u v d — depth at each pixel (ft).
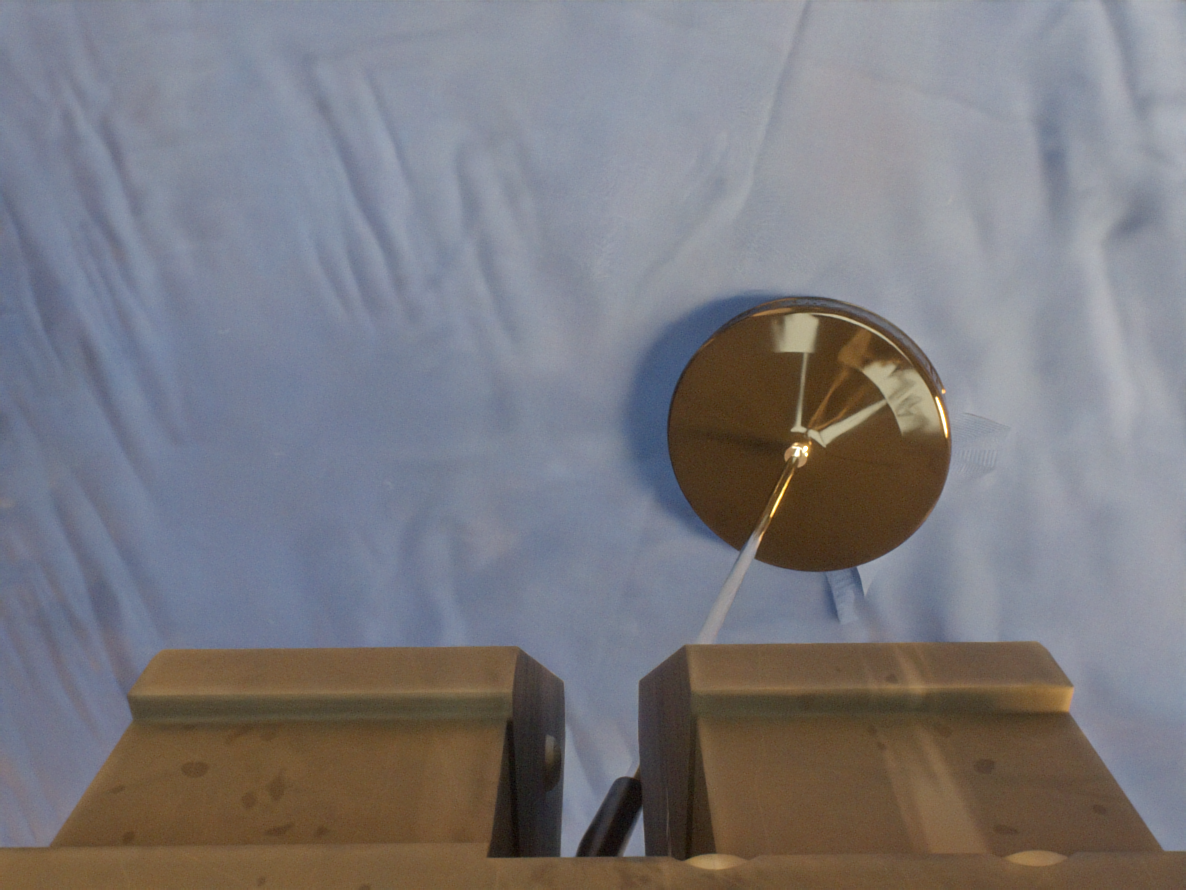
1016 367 0.905
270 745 0.202
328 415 1.197
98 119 1.177
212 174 1.145
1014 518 0.949
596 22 0.935
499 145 1.011
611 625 1.149
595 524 1.114
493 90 0.995
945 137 0.862
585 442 1.085
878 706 0.209
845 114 0.886
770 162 0.923
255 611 1.345
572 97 0.969
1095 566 0.936
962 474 0.948
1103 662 0.941
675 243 0.979
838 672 0.213
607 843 0.436
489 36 0.978
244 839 0.179
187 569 1.366
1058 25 0.809
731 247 0.961
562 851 1.288
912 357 0.891
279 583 1.313
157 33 1.111
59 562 1.455
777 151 0.918
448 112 1.019
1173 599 0.921
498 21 0.970
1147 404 0.876
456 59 0.998
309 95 1.069
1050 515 0.936
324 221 1.112
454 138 1.026
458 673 0.213
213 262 1.184
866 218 0.909
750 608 1.079
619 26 0.928
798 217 0.930
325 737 0.204
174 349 1.248
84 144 1.196
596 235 1.005
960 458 0.936
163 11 1.099
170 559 1.371
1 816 1.721
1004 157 0.851
